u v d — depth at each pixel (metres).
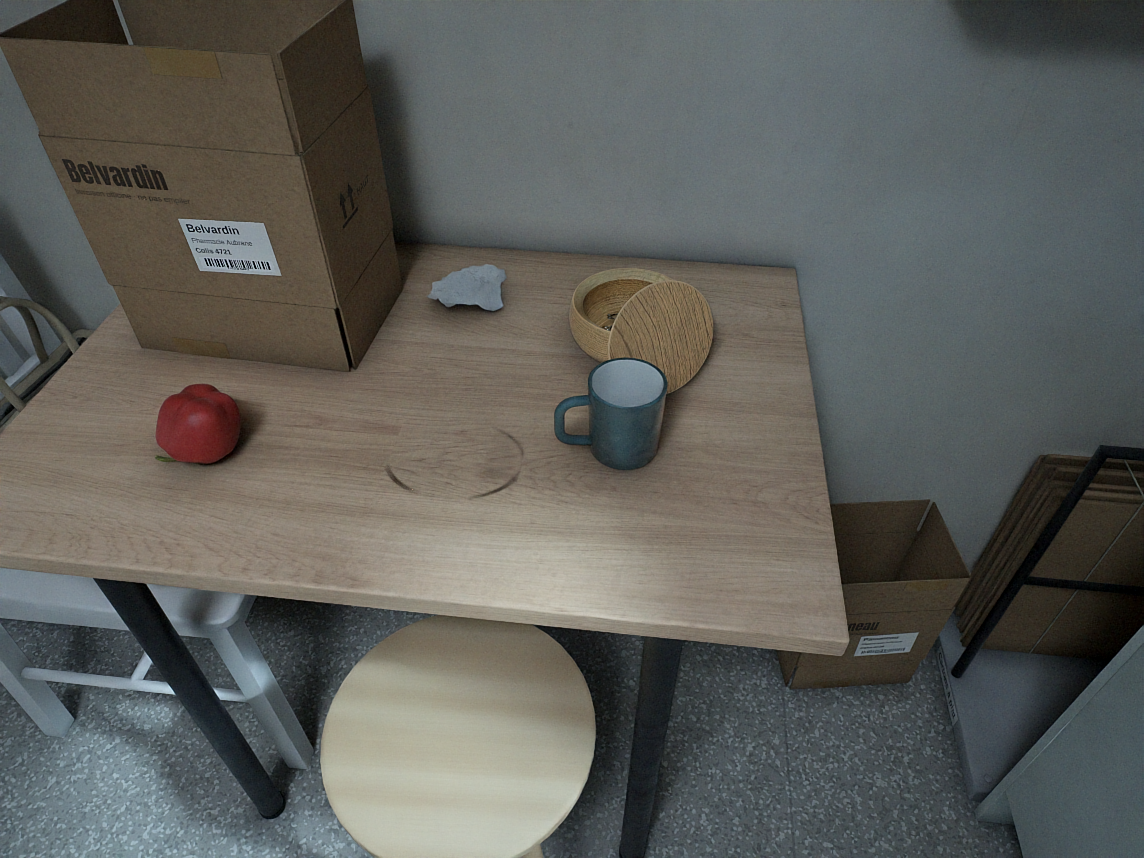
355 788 0.902
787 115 1.002
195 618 1.055
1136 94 0.937
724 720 1.436
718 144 1.038
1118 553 1.276
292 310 0.916
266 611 1.593
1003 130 0.984
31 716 1.352
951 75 0.947
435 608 0.747
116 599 0.866
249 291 0.907
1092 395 1.246
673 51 0.965
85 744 1.394
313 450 0.874
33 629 1.559
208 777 1.355
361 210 0.931
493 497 0.827
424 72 1.017
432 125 1.065
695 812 1.320
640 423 0.803
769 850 1.278
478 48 0.988
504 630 1.051
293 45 0.738
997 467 1.375
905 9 0.904
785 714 1.444
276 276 0.885
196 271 0.900
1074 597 1.365
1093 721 1.013
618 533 0.794
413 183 1.127
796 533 0.795
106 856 1.263
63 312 1.373
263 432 0.894
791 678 1.496
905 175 1.038
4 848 1.269
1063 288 1.124
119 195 0.845
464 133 1.067
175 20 0.893
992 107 0.967
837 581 0.754
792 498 0.828
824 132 1.012
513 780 0.910
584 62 0.986
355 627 1.569
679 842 1.286
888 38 0.927
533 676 1.004
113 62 0.741
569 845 1.281
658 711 0.900
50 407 0.921
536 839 0.867
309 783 1.349
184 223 0.855
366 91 0.904
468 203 1.139
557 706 0.975
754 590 0.746
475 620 1.062
